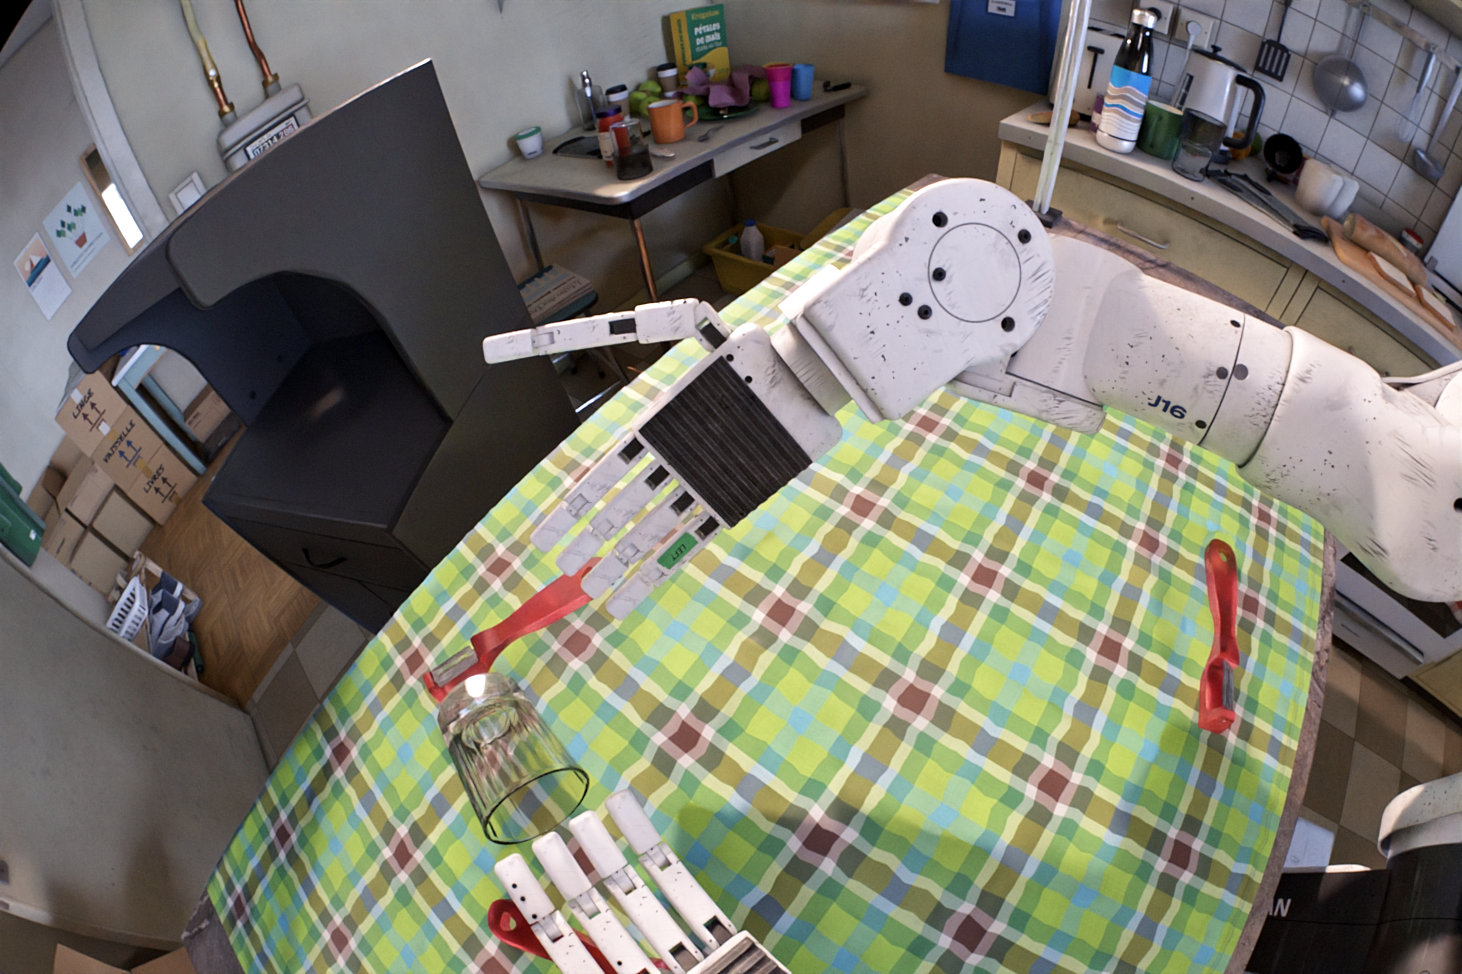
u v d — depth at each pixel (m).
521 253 1.359
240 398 0.589
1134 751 0.313
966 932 0.261
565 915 0.265
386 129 0.348
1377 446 0.160
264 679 1.104
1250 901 0.245
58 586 0.566
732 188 1.855
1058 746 0.320
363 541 0.543
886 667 0.354
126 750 0.454
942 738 0.327
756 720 0.336
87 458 0.994
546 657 0.359
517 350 0.247
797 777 0.316
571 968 0.165
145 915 0.268
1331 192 0.632
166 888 0.360
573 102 1.193
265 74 0.436
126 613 0.839
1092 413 0.259
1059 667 0.349
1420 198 0.616
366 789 0.296
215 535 1.409
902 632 0.367
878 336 0.216
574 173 0.995
